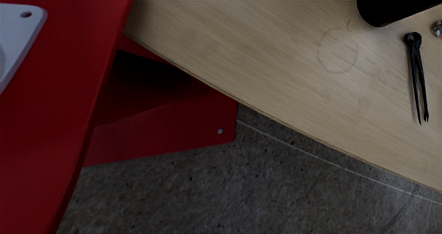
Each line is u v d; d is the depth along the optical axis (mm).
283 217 695
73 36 131
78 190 434
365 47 353
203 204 577
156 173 538
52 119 112
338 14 342
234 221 606
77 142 116
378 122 316
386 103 339
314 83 275
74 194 428
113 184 474
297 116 246
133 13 181
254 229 629
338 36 327
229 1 244
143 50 617
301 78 267
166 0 203
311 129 251
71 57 127
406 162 320
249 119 754
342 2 357
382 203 950
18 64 110
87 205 434
